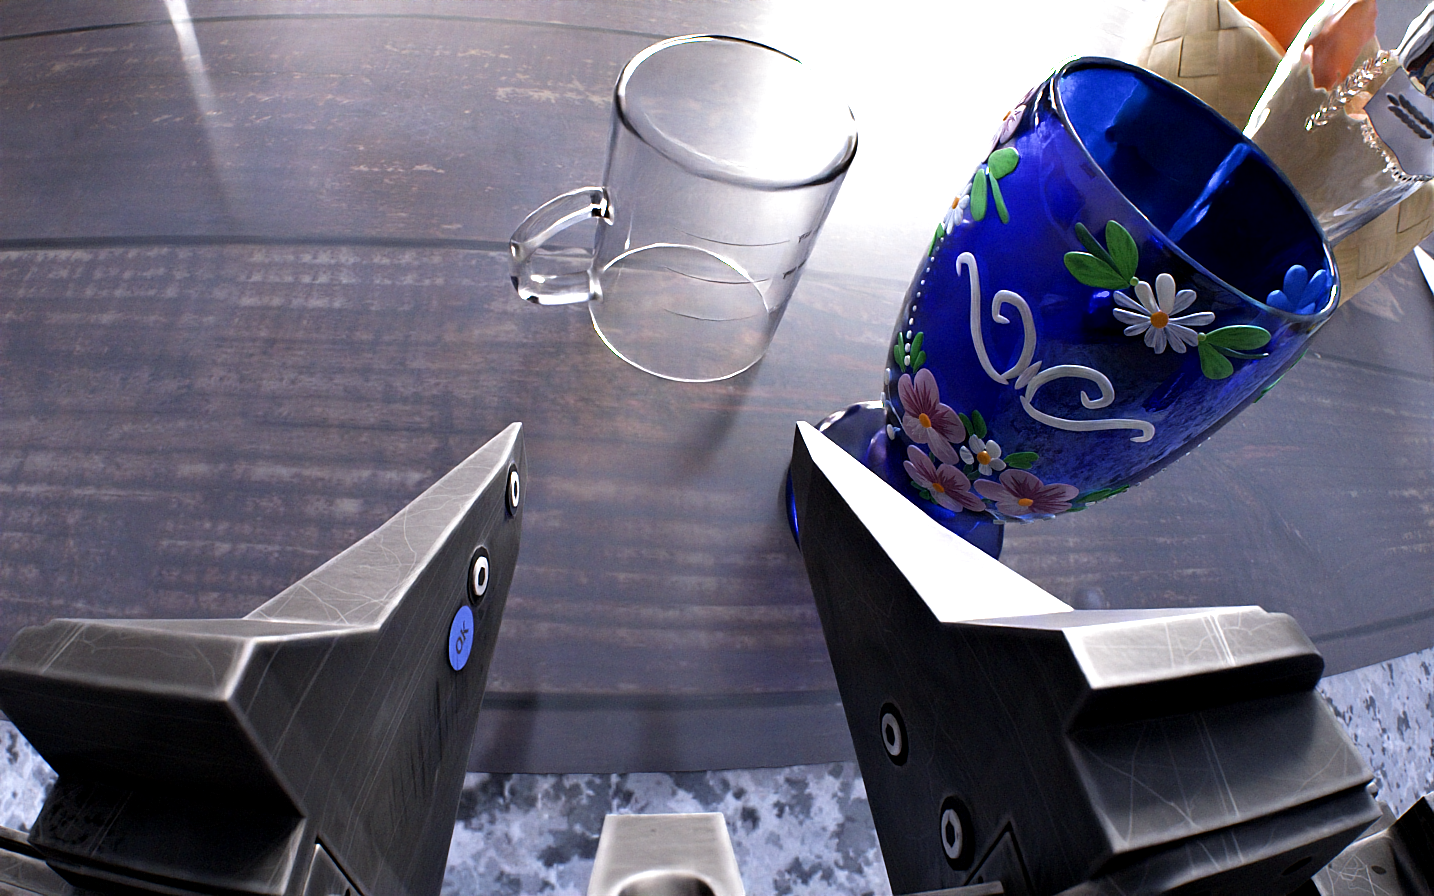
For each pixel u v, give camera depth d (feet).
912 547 0.290
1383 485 1.023
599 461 0.750
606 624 0.669
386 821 0.237
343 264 0.808
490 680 0.621
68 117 0.845
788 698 0.667
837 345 0.891
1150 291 0.333
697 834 0.176
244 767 0.165
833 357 0.880
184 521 0.623
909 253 1.005
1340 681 0.806
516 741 0.600
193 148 0.856
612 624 0.670
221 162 0.852
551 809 0.583
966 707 0.229
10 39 0.914
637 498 0.739
